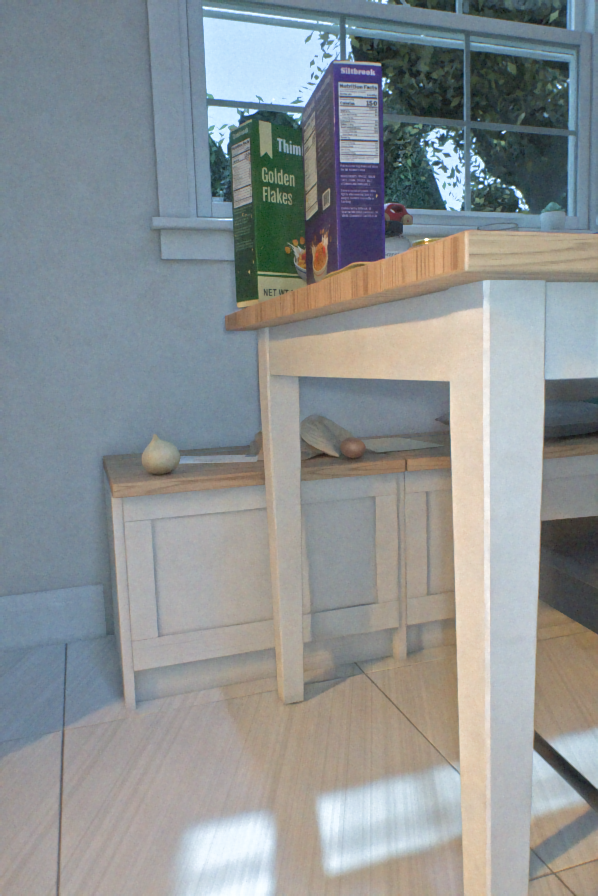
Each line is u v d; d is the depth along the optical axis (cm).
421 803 101.5
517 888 65.0
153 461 128.6
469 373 59.4
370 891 85.1
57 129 153.5
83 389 161.2
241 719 127.1
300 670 131.5
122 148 158.2
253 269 110.6
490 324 56.7
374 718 125.8
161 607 131.5
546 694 132.6
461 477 62.1
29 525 160.6
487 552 59.4
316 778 108.4
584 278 57.6
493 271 50.9
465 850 67.4
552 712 125.9
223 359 170.9
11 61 149.2
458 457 62.2
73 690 140.7
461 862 89.4
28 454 158.9
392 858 90.6
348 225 89.7
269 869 89.3
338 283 73.7
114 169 158.1
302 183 114.0
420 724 123.3
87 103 154.8
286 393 123.7
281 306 94.3
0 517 158.4
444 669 144.6
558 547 71.8
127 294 162.0
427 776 108.0
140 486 124.5
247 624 136.8
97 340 161.0
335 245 90.5
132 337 163.4
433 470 146.3
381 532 144.0
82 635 165.9
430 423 191.2
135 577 128.7
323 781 107.6
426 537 147.6
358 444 142.4
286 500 126.3
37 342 156.9
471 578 61.9
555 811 98.8
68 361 159.5
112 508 126.5
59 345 158.5
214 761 113.9
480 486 59.2
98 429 163.2
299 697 132.2
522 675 62.1
